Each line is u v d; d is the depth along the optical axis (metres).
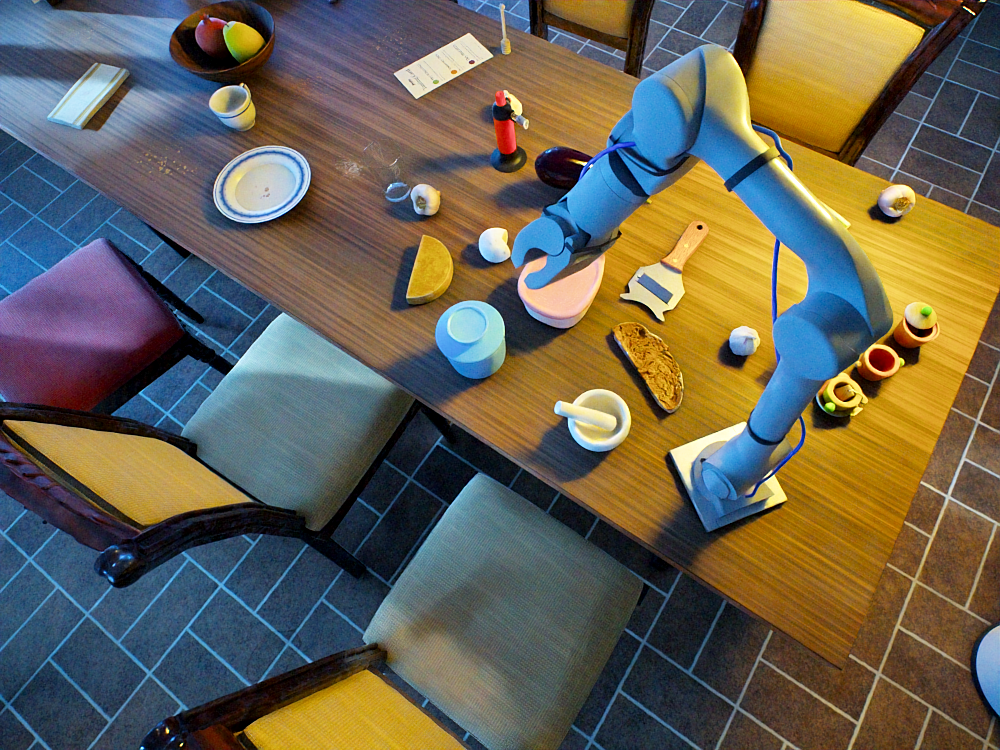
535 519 1.160
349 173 1.175
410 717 0.901
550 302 0.957
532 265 0.987
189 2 1.420
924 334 0.945
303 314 1.046
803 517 0.862
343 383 1.295
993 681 1.353
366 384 1.290
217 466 1.247
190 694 1.487
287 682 0.802
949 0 1.074
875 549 0.840
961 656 1.438
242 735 0.703
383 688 0.935
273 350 1.336
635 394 0.954
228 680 1.495
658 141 0.464
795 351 0.474
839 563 0.834
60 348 1.369
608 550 1.579
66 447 0.884
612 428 0.894
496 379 0.976
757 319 0.998
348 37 1.340
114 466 0.904
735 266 1.043
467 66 1.279
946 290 1.003
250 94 1.243
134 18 1.405
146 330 1.378
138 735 1.455
